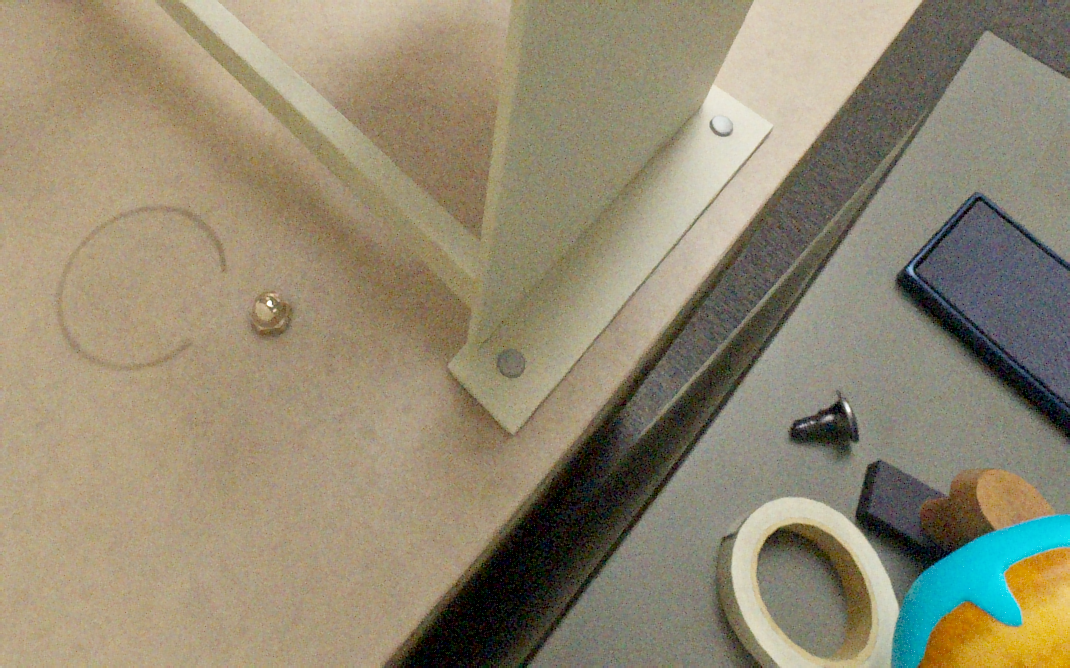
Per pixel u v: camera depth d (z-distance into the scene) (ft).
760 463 1.082
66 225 1.024
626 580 1.000
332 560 0.800
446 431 0.875
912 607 0.819
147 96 1.144
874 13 1.230
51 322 0.949
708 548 1.020
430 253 0.852
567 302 0.948
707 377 2.010
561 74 0.565
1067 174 1.344
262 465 0.855
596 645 0.958
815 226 4.132
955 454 1.083
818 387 1.142
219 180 1.062
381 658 0.748
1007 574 0.776
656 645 0.958
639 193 1.034
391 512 0.827
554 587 1.465
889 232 1.287
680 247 1.003
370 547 0.807
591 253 0.985
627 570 1.007
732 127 1.086
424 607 0.774
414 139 1.098
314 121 0.908
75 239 1.013
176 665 0.746
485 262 0.727
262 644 0.755
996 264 1.211
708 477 1.073
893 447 1.090
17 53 1.191
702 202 1.026
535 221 0.767
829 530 0.977
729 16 0.895
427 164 1.074
